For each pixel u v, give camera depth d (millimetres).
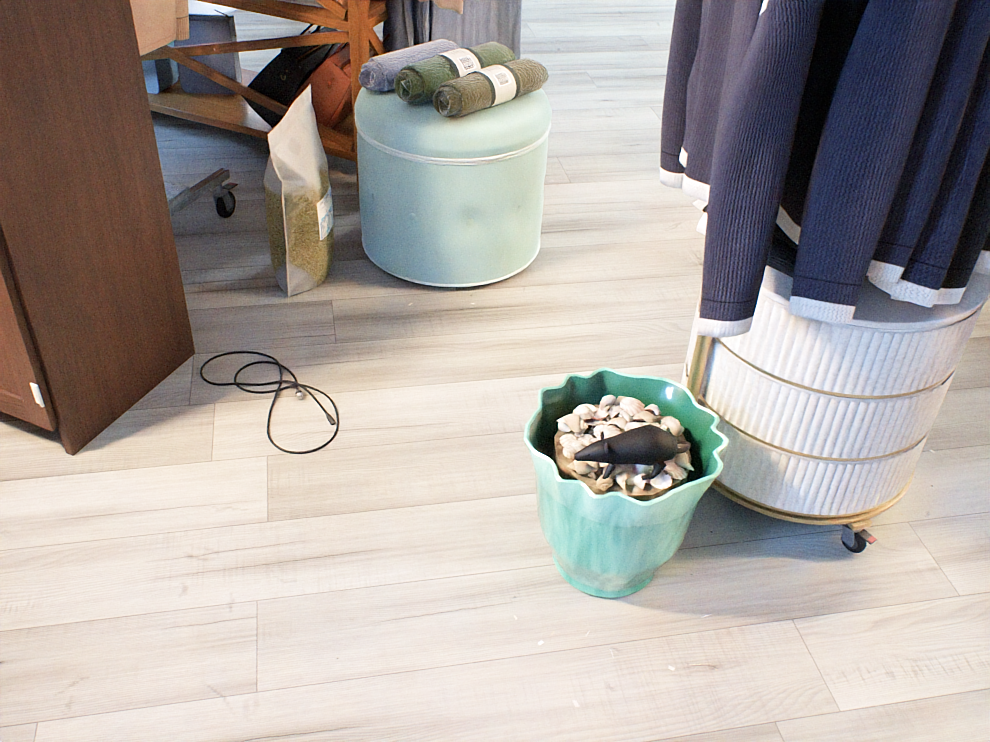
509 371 2174
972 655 1615
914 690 1557
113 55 1703
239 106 2969
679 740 1470
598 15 4170
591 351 2246
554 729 1476
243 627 1601
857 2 1156
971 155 1231
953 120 1179
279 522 1787
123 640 1571
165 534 1753
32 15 1524
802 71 1115
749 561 1759
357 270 2481
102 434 1956
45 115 1603
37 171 1621
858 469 1654
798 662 1590
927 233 1309
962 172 1247
